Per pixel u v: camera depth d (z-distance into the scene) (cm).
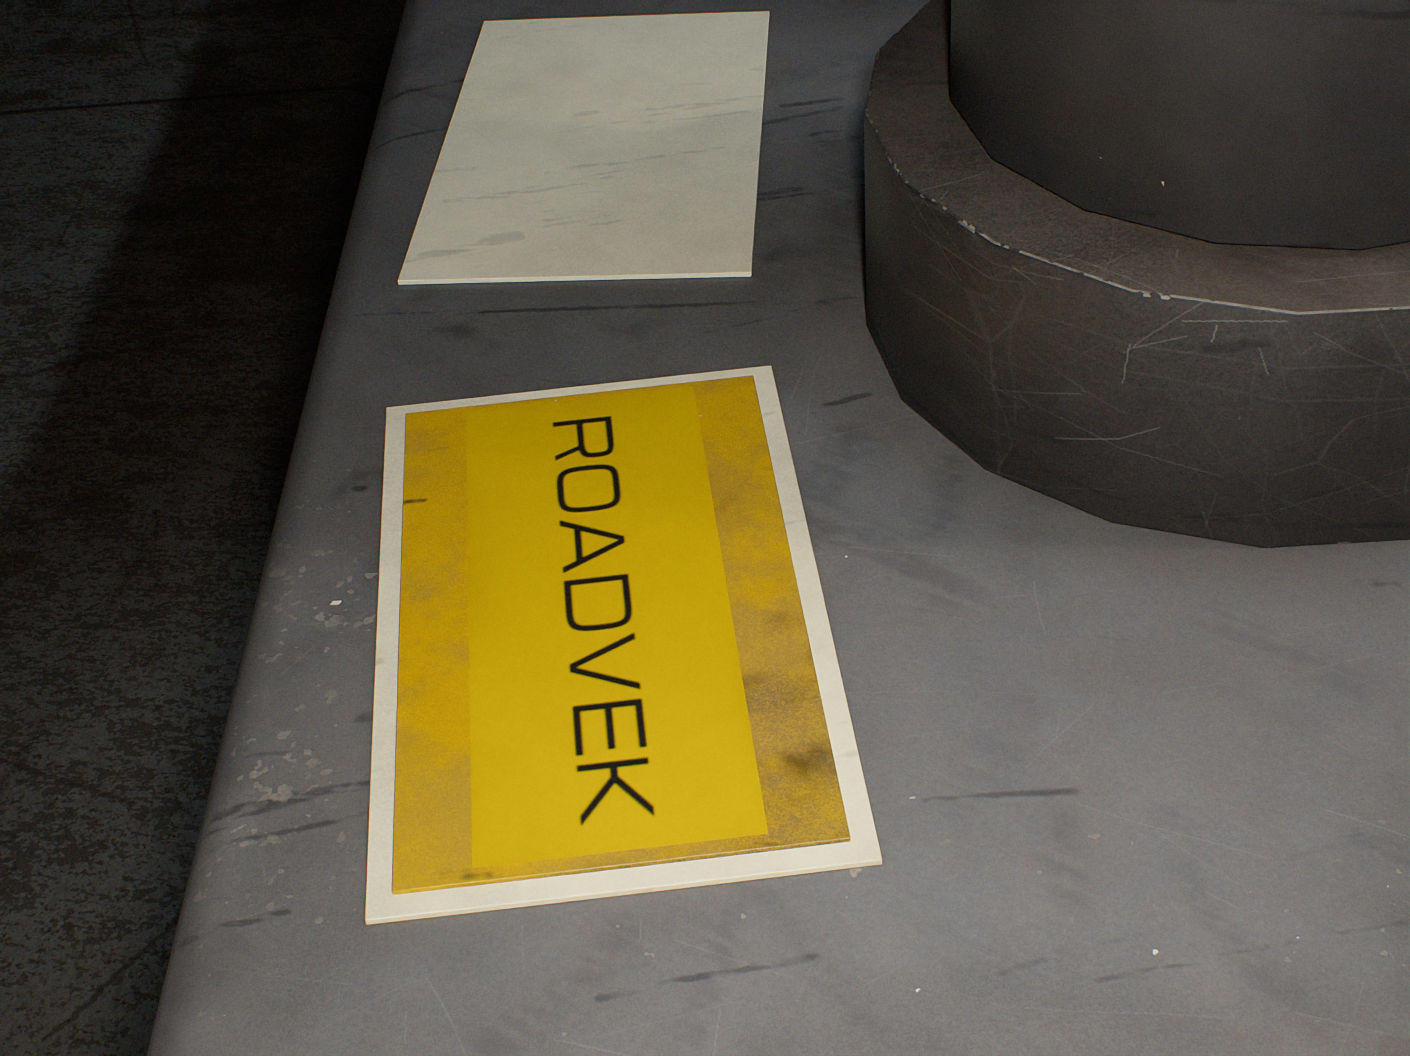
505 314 50.9
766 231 53.3
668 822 36.5
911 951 34.2
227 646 165.0
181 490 182.2
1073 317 40.4
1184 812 36.3
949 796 37.0
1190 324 39.1
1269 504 41.1
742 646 40.2
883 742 38.2
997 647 40.1
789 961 34.2
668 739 38.2
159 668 163.3
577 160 56.7
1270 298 38.6
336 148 232.7
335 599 42.5
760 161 56.3
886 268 46.0
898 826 36.5
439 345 49.9
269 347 200.1
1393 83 37.0
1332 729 37.7
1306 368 38.9
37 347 203.0
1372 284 38.8
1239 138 38.3
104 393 195.5
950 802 36.9
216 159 232.5
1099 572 41.7
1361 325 38.3
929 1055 32.5
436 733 38.7
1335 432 40.0
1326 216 39.0
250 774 38.5
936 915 34.8
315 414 48.2
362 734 39.2
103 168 232.8
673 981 34.0
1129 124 39.4
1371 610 40.2
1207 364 39.5
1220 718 38.1
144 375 197.6
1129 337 39.8
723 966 34.2
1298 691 38.5
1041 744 37.9
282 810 37.7
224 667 163.0
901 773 37.5
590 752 38.0
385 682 40.1
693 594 41.4
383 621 41.6
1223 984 33.2
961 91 44.3
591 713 38.8
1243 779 36.8
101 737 157.3
